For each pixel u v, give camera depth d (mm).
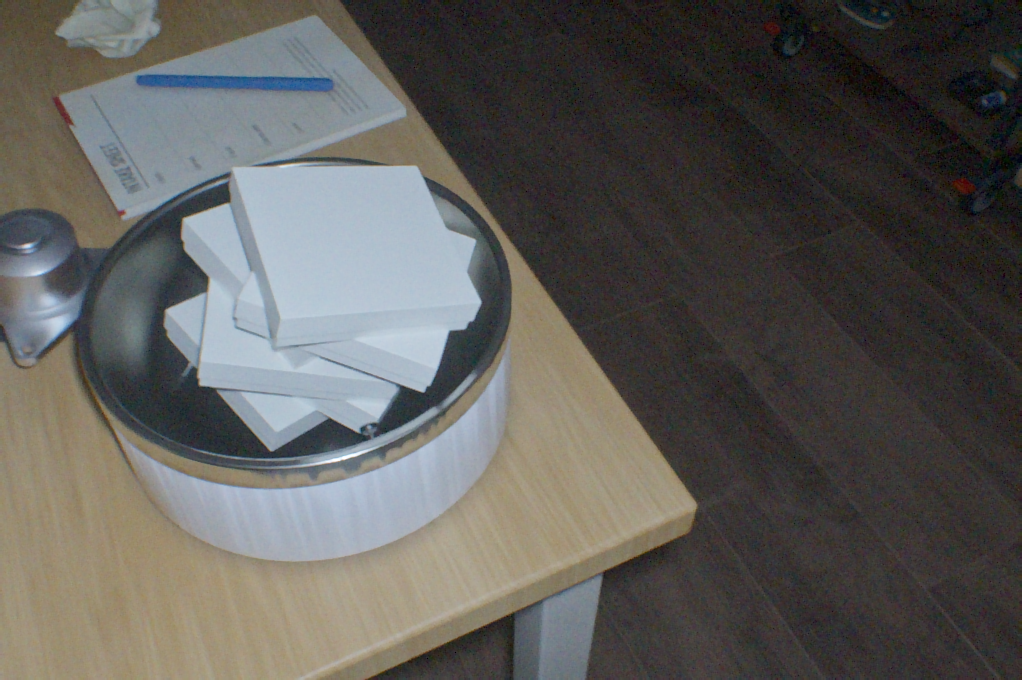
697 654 1210
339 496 432
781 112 1953
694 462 1398
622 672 1195
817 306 1602
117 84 720
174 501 455
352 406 467
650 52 2093
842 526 1331
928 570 1288
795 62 2071
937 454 1410
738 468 1392
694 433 1432
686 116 1943
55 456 512
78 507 492
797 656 1209
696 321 1579
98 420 527
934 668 1200
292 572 469
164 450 415
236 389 474
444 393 520
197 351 485
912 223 1737
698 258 1675
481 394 453
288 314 388
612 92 1995
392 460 427
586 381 547
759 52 2095
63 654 441
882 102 1978
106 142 674
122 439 450
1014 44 1840
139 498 495
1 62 751
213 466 411
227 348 439
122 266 498
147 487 473
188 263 542
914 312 1595
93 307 470
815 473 1387
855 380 1500
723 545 1311
